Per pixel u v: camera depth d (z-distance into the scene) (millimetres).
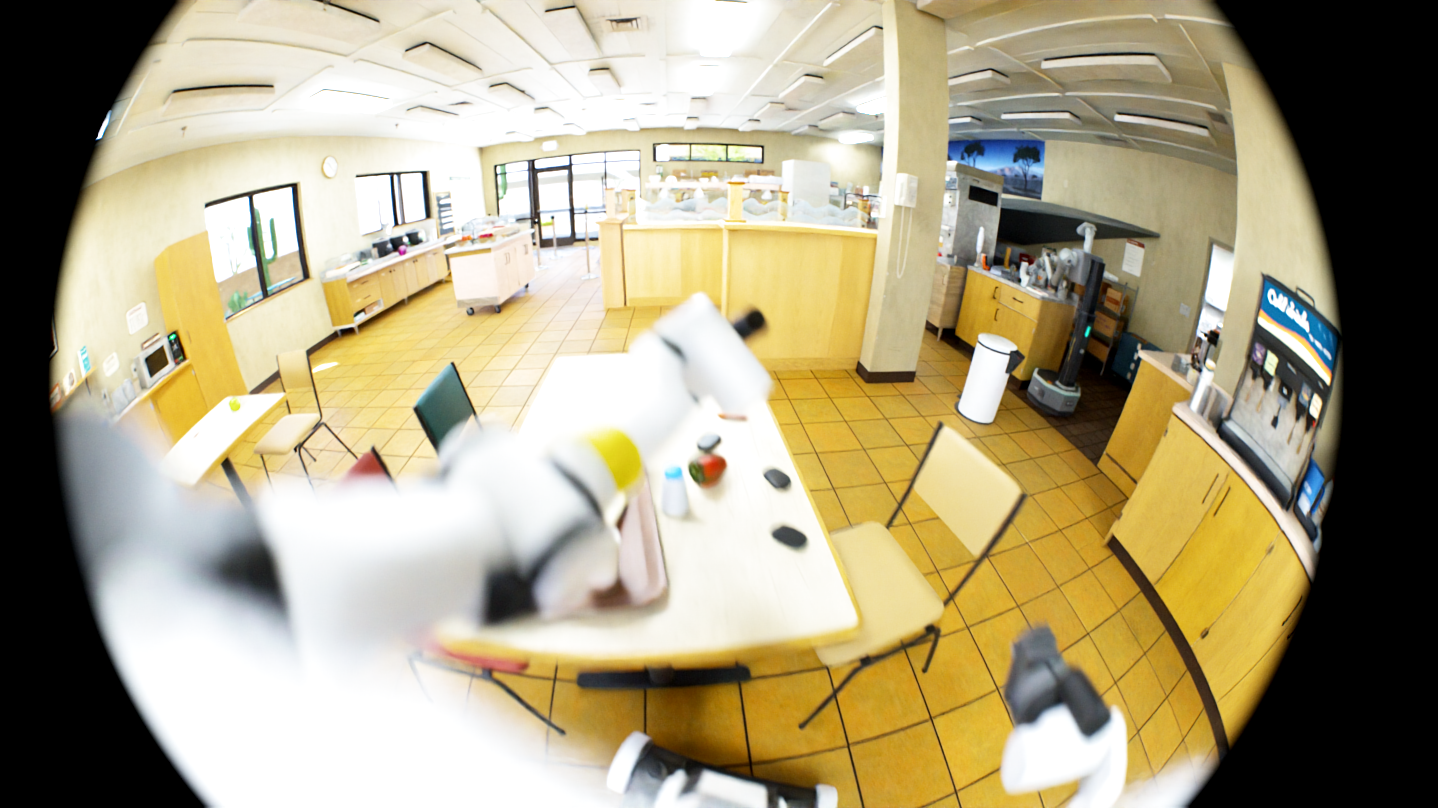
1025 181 4443
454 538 178
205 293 1558
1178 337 2153
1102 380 3106
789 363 3160
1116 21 572
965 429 2383
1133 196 2455
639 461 324
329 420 2371
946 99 1973
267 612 66
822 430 2423
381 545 134
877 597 913
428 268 5923
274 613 69
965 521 869
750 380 409
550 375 1402
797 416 2574
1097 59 1068
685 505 817
